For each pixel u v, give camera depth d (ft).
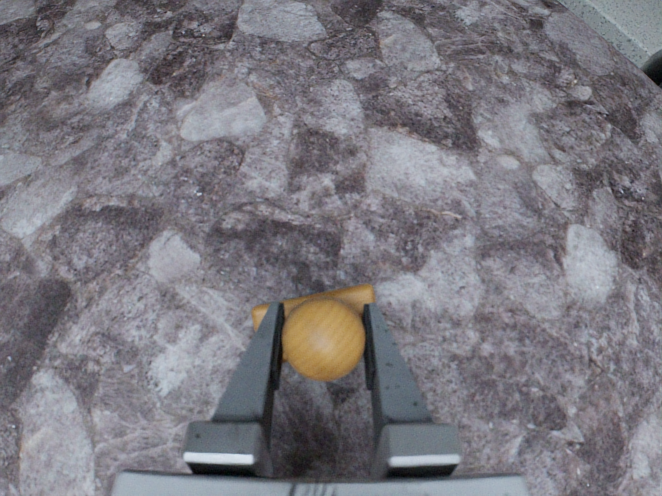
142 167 0.922
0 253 0.822
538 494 0.694
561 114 1.055
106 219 0.867
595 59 1.164
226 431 0.342
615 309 0.843
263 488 0.294
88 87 1.016
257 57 1.074
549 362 0.792
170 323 0.787
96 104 0.993
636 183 0.981
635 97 1.111
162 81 1.029
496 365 0.786
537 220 0.919
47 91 1.009
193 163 0.932
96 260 0.829
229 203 0.895
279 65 1.065
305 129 0.983
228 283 0.825
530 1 1.259
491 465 0.713
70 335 0.765
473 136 1.003
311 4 1.176
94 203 0.881
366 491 0.295
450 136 0.998
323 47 1.100
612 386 0.777
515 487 0.295
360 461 0.709
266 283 0.829
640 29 1.327
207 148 0.950
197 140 0.958
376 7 1.185
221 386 0.747
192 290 0.815
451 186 0.941
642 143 1.039
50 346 0.753
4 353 0.740
